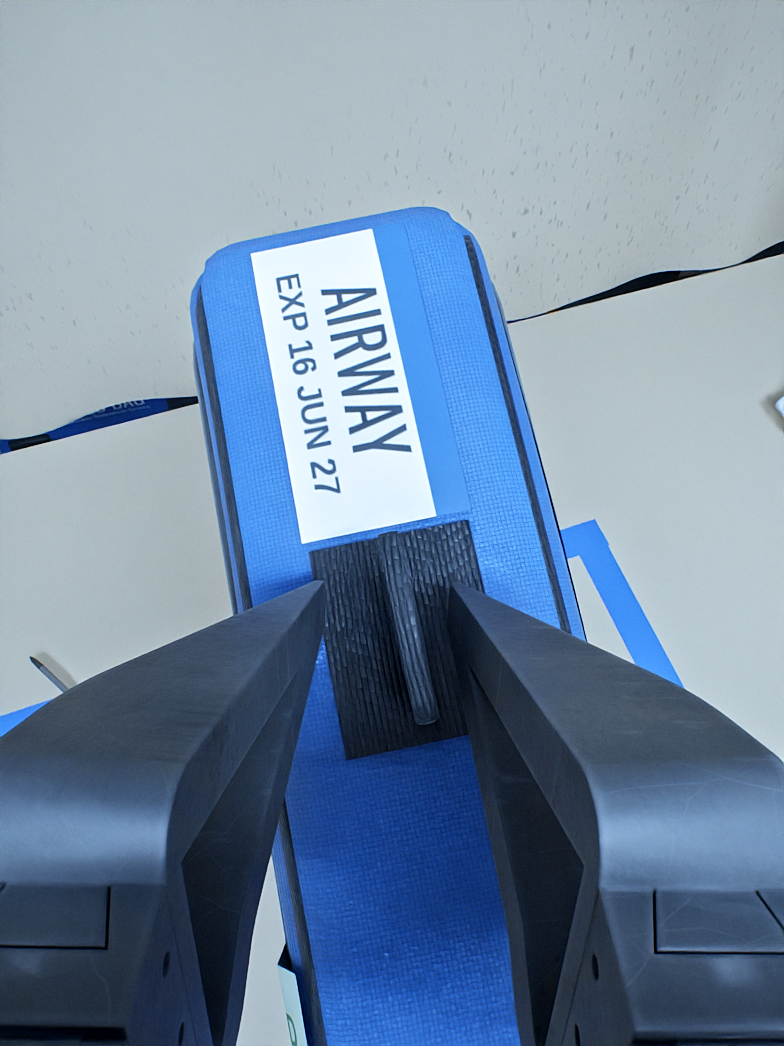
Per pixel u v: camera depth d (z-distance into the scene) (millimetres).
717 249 599
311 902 142
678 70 453
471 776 143
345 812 142
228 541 167
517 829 107
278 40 372
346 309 164
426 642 147
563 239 533
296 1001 143
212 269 170
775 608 473
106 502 507
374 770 143
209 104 377
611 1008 65
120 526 498
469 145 455
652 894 69
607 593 477
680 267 613
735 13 440
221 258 171
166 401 744
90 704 84
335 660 146
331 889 141
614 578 482
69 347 489
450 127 442
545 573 154
